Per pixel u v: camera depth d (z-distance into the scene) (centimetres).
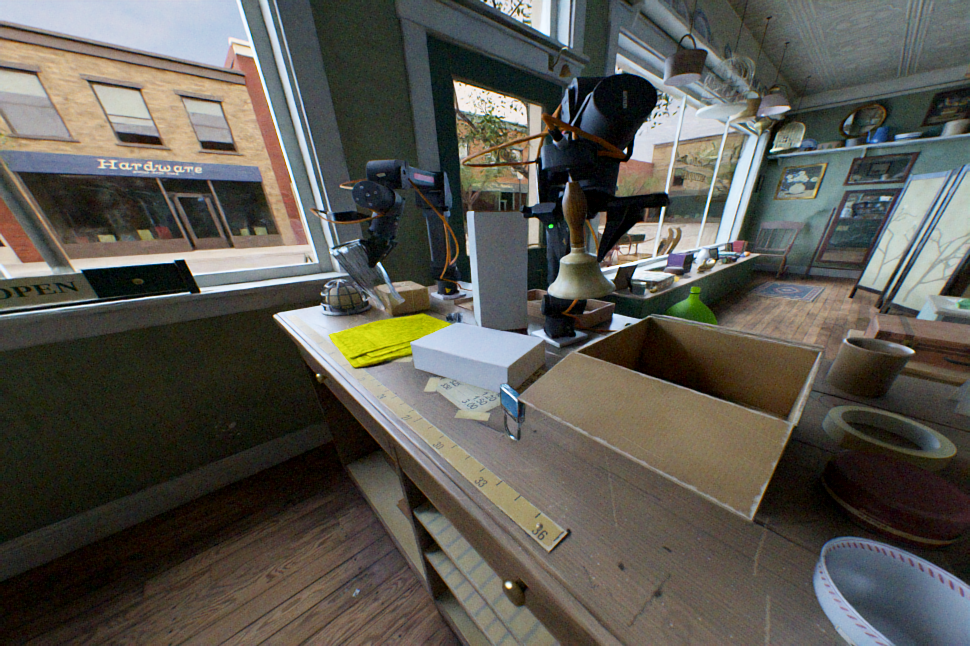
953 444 33.5
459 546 55.0
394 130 124.8
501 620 45.2
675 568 24.3
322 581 91.1
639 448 24.9
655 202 34.6
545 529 27.4
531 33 145.9
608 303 81.4
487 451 36.6
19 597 88.6
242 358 115.6
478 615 57.4
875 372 44.1
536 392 32.7
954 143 375.0
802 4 240.7
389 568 94.1
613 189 37.1
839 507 28.3
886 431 38.6
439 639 78.1
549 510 29.2
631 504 29.6
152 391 102.2
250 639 78.8
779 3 239.0
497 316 72.3
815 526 27.2
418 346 53.6
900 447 33.2
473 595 60.5
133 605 86.3
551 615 31.4
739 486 21.0
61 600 87.7
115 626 81.9
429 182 81.2
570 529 27.4
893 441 37.0
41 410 88.1
